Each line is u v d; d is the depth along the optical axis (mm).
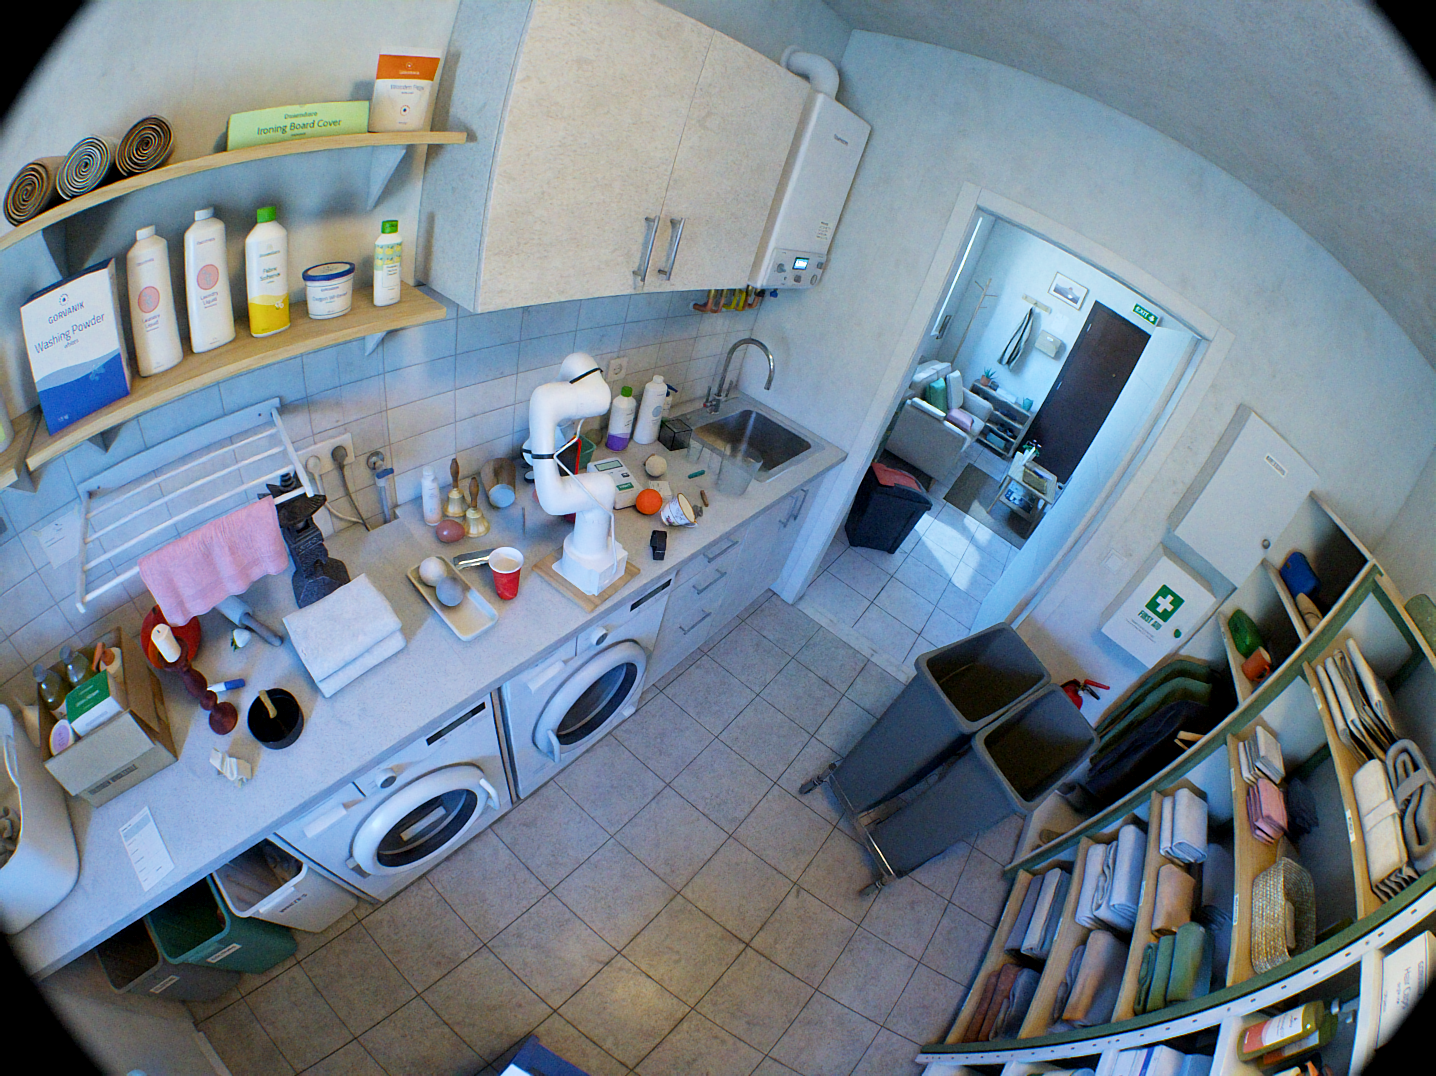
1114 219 1198
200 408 639
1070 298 4434
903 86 1384
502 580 1083
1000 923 1417
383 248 705
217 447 712
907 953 1397
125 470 514
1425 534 562
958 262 1656
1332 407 883
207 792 527
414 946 1029
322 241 700
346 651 792
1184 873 871
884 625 2766
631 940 1286
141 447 541
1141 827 1273
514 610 1120
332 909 927
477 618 1067
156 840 392
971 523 3968
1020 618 2030
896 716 1482
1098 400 4668
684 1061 983
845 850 1715
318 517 1033
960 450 3845
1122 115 991
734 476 1796
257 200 530
